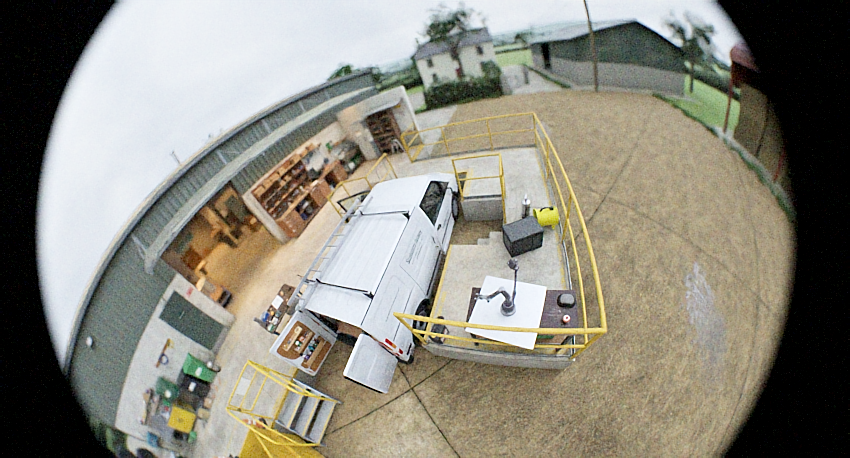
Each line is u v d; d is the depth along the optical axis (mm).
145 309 2240
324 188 7531
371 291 2421
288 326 2708
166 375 2257
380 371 2494
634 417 1241
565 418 1802
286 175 6545
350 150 8878
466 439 2108
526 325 1850
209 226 11473
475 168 5782
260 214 5724
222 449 1800
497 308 2100
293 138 6677
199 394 2697
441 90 14810
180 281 3321
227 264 7855
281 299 3448
